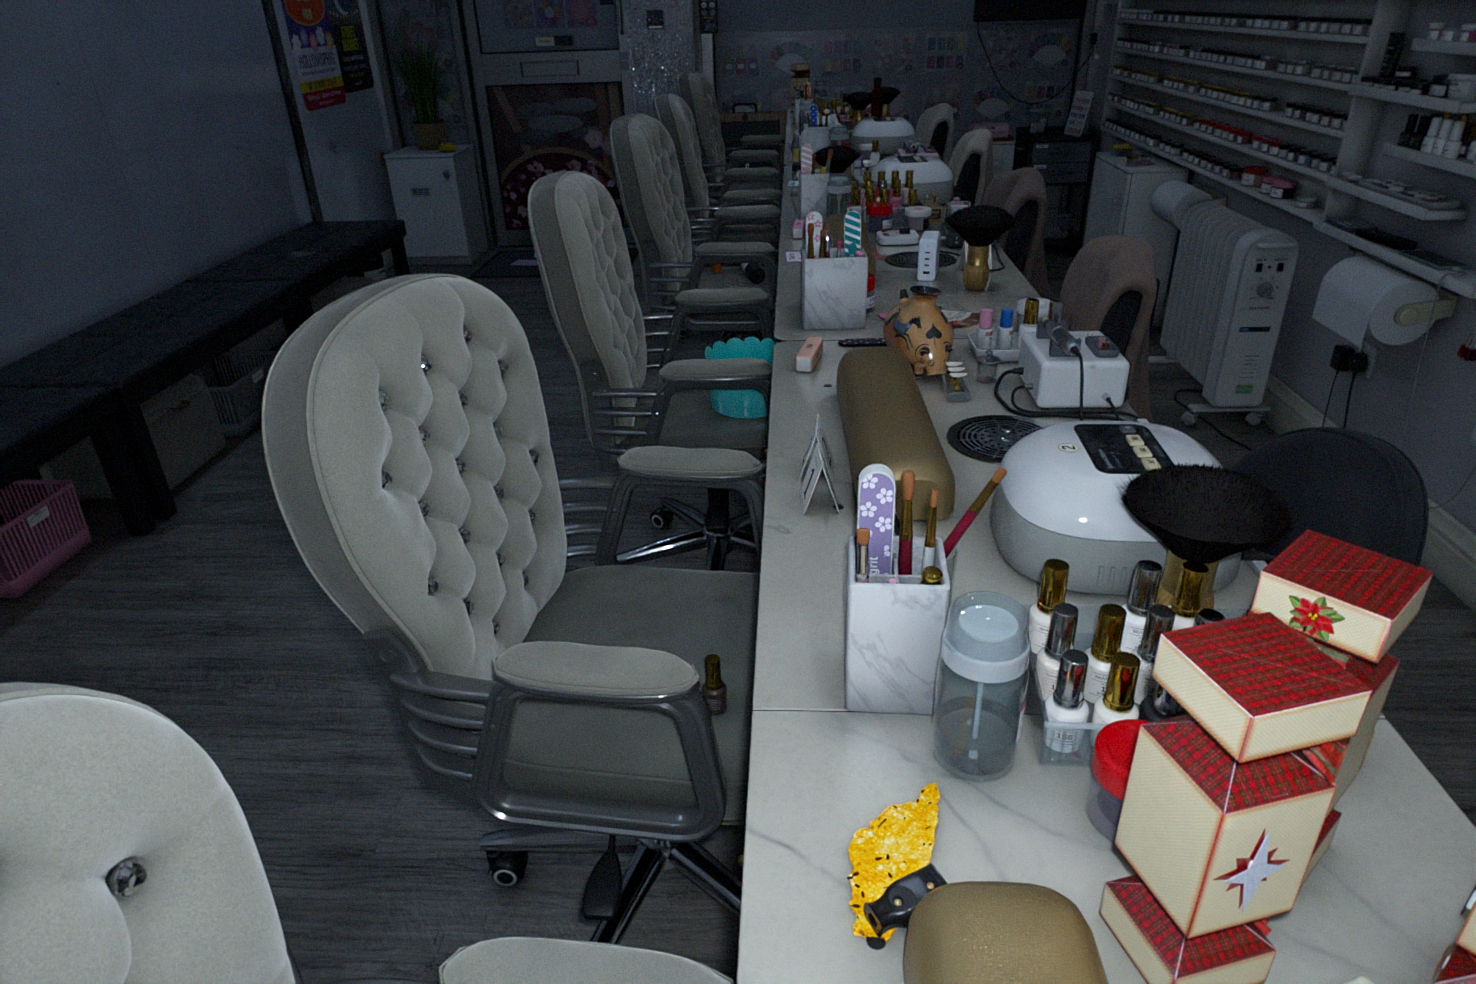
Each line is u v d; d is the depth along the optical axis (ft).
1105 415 4.009
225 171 12.274
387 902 4.970
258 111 13.034
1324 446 3.834
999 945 1.595
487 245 18.106
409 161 16.361
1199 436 9.717
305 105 14.278
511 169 17.657
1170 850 1.618
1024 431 3.918
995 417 4.055
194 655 6.950
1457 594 7.079
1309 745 1.440
